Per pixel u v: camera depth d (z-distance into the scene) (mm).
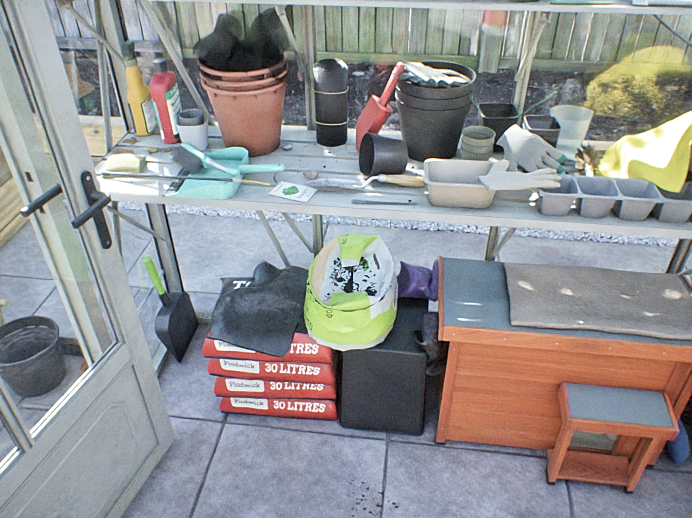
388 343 1942
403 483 1979
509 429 2009
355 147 1857
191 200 1625
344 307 1827
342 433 2143
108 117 1828
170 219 3282
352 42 3587
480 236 3127
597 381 1816
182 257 3000
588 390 1799
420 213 1552
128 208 3360
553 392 1872
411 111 1667
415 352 1908
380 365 1955
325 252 2095
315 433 2142
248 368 2059
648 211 1488
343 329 1858
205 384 2330
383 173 1655
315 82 1759
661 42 3354
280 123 1811
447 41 3507
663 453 2064
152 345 2505
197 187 1596
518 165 1754
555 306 1788
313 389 2107
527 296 1822
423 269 2141
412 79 1593
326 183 1642
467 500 1929
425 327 1881
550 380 1841
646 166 1568
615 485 1968
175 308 2374
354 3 1428
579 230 1519
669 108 3195
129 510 1910
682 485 1966
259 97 1672
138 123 1901
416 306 2086
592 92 3377
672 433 1699
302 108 3342
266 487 1972
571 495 1942
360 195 1623
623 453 2005
